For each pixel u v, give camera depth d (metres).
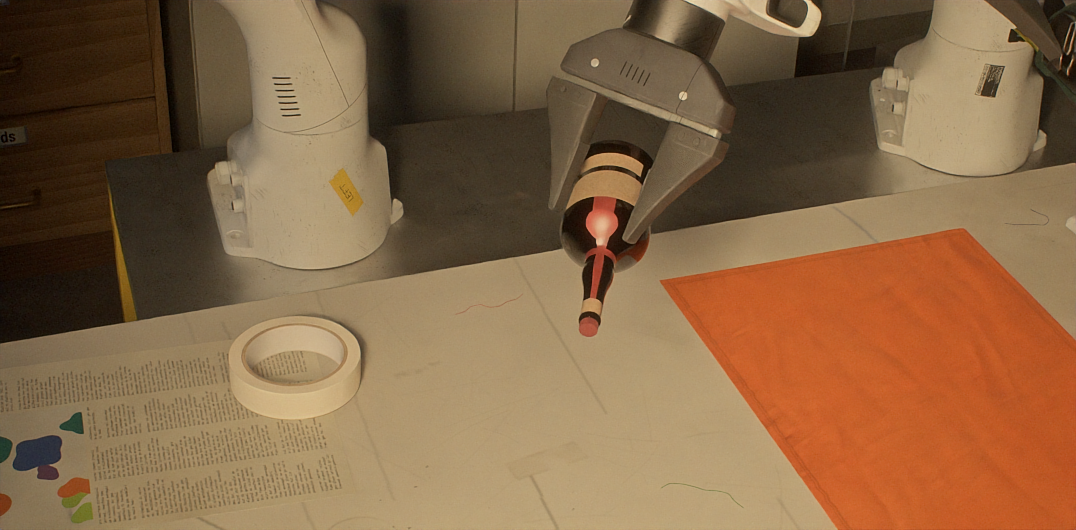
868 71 2.160
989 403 1.460
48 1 2.853
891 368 1.495
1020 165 1.984
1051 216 1.698
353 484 1.361
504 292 1.572
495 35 3.094
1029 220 1.691
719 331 1.532
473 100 3.149
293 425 1.415
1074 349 1.524
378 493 1.353
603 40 1.262
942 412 1.449
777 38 3.289
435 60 3.082
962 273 1.614
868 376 1.485
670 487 1.368
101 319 3.061
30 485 1.349
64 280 3.153
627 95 1.261
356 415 1.428
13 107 2.929
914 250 1.642
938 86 1.944
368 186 1.793
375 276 1.780
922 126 1.971
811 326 1.541
